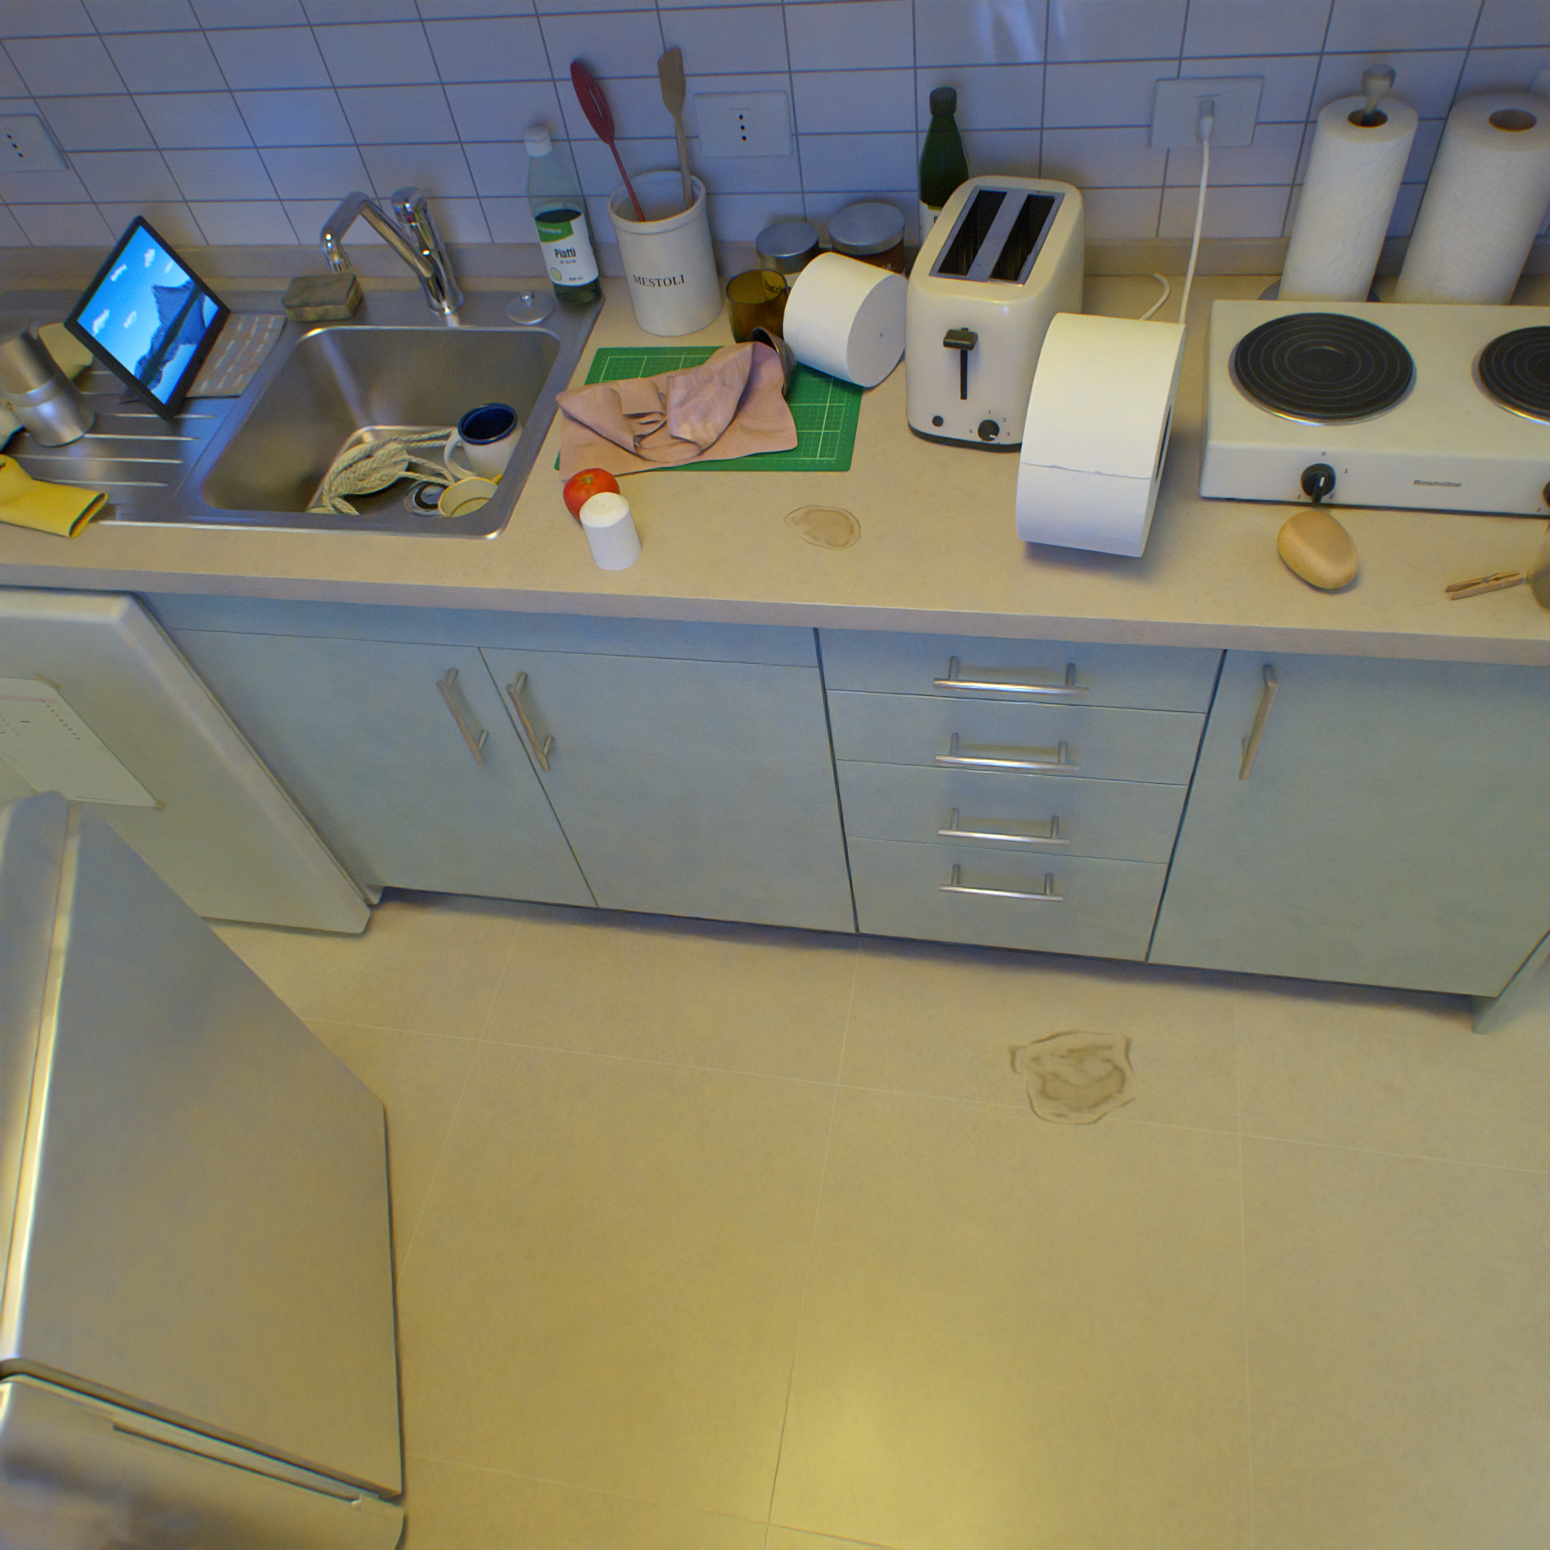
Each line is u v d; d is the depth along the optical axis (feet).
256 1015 5.194
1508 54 4.416
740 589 4.434
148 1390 3.713
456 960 7.092
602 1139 6.363
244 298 5.963
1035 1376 5.491
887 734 5.042
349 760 5.938
